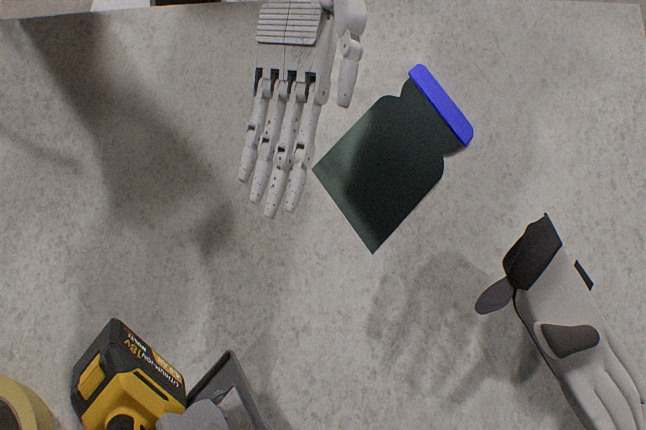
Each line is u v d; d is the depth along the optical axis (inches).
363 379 28.49
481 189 30.53
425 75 31.65
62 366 28.68
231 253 29.90
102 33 32.77
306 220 30.24
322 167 30.81
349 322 29.10
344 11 20.71
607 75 31.97
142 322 29.16
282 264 29.76
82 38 32.72
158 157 31.06
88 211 30.45
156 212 30.40
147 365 25.37
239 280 29.59
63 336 29.01
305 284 29.53
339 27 20.87
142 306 29.34
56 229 30.25
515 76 31.94
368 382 28.45
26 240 30.13
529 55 32.23
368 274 29.61
